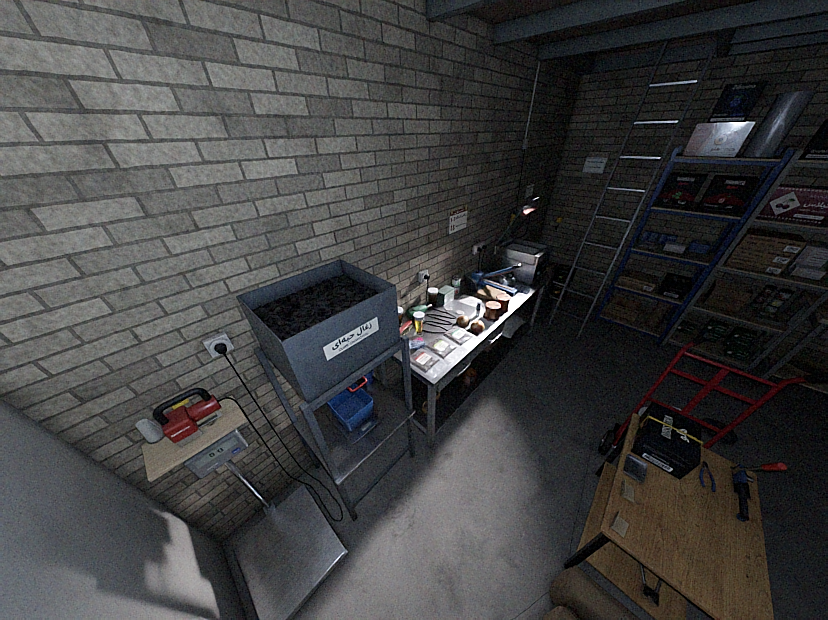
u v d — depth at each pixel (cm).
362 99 119.7
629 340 303.8
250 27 85.0
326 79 106.2
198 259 98.1
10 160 64.0
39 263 72.7
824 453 196.6
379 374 208.7
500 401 238.1
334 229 134.3
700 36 206.2
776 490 177.2
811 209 198.3
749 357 262.5
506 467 191.5
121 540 87.2
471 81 164.6
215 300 107.3
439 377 155.0
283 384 147.8
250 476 155.7
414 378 241.4
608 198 304.1
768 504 170.7
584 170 307.8
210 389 119.5
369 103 122.8
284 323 102.6
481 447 203.9
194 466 118.8
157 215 85.8
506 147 222.6
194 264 97.8
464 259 242.9
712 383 146.1
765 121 198.1
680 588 95.2
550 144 283.9
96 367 89.0
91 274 80.3
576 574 118.5
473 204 219.0
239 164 96.3
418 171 160.8
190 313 102.7
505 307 206.6
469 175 199.9
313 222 124.8
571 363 275.4
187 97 80.9
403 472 189.8
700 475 124.8
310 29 96.4
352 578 145.1
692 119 238.5
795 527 160.8
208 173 91.0
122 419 99.8
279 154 104.2
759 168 225.6
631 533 108.2
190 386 112.8
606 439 189.5
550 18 143.3
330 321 94.6
